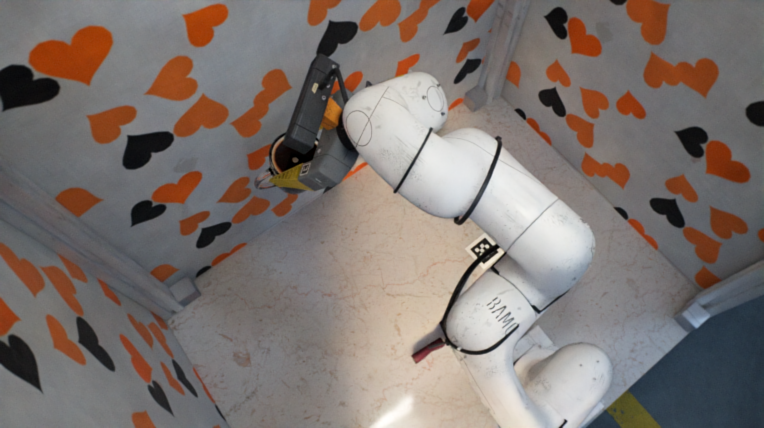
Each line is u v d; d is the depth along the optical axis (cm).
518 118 122.9
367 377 100.4
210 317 104.8
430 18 90.3
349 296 106.5
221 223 98.1
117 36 56.3
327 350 102.3
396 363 101.4
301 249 110.4
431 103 59.5
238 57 69.4
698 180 90.5
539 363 85.2
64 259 71.0
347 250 110.3
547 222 54.5
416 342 102.9
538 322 104.5
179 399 78.7
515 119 122.8
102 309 72.3
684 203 96.2
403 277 108.0
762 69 70.8
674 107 86.0
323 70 66.7
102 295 76.4
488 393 63.8
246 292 106.8
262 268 108.8
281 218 111.7
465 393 99.3
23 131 57.8
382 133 55.6
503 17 102.8
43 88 55.4
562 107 108.9
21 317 48.9
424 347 101.2
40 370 45.8
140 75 61.9
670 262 108.8
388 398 98.9
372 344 102.8
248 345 102.7
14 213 60.2
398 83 58.9
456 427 97.0
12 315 47.5
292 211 112.5
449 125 122.1
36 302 54.0
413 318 104.8
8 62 51.1
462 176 53.9
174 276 102.0
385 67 93.0
